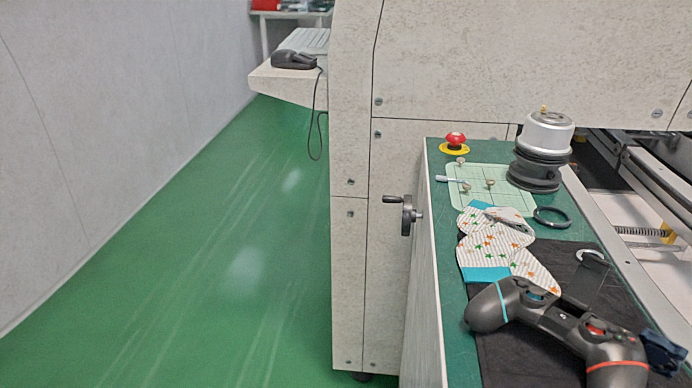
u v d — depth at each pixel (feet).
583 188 2.405
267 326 5.384
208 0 10.007
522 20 2.639
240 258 6.547
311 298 5.815
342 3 2.712
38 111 5.502
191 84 9.475
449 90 2.906
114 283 6.035
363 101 3.013
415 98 2.960
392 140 3.135
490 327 1.434
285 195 8.214
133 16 7.269
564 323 1.351
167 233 7.096
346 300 3.991
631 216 2.852
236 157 9.662
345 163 3.274
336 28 2.791
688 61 2.660
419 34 2.751
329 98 3.031
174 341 5.165
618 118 2.868
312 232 7.156
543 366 1.356
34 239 5.566
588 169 3.680
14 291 5.371
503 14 2.635
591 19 2.592
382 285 3.848
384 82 2.930
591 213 2.177
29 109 5.382
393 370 4.405
